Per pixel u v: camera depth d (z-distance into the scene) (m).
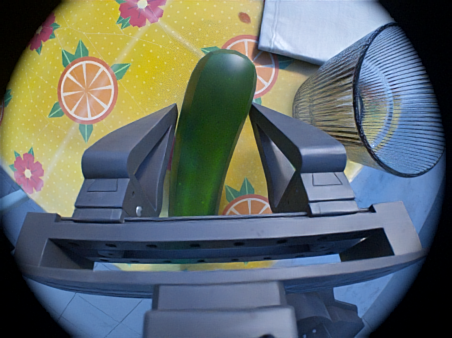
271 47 0.152
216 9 0.152
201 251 0.083
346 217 0.067
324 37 0.155
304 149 0.075
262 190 0.180
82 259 0.079
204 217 0.070
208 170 0.132
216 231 0.064
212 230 0.064
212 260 0.085
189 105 0.121
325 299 0.413
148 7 0.149
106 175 0.074
